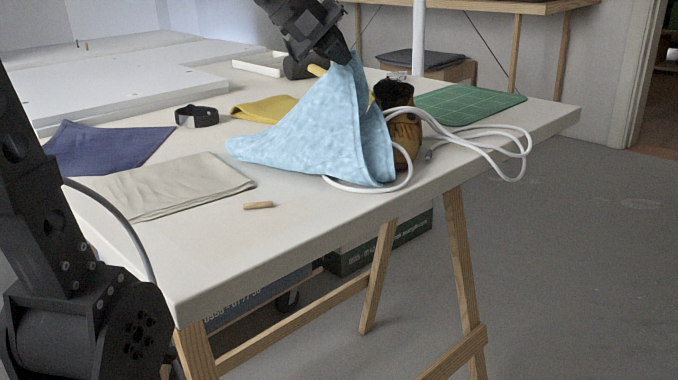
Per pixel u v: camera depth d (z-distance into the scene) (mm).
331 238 577
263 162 715
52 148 839
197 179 697
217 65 1395
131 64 1368
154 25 3028
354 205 621
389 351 1442
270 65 1282
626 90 2607
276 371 1390
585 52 2710
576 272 1747
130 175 715
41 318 349
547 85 2915
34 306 344
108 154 804
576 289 1664
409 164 682
